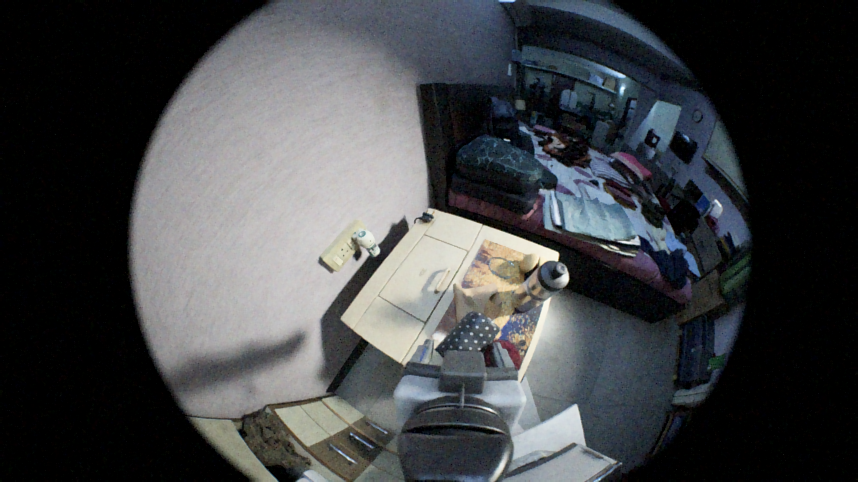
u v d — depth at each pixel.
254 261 0.250
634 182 0.750
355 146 0.396
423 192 0.835
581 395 0.522
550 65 2.863
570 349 0.728
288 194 0.289
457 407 0.069
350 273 0.590
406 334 0.410
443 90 0.473
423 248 0.573
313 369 0.495
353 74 0.246
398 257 0.557
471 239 0.580
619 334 0.683
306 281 0.415
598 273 0.698
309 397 0.469
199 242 0.110
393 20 0.163
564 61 2.528
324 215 0.409
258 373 0.240
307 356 0.459
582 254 0.689
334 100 0.260
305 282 0.413
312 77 0.173
